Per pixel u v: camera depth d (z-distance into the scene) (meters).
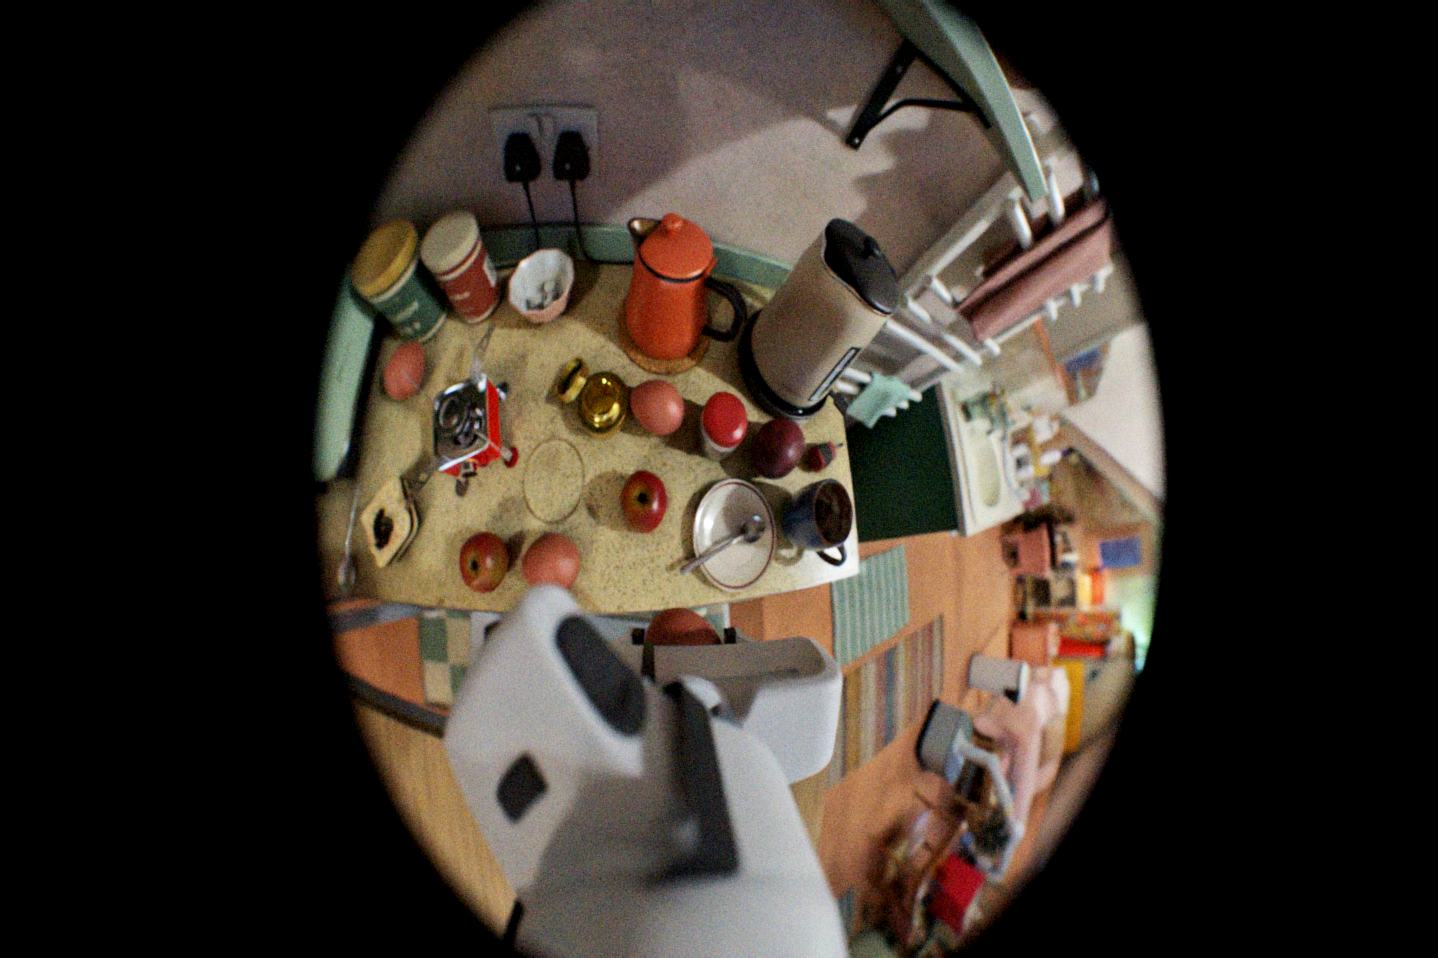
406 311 0.186
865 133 0.225
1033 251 0.227
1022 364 0.666
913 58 0.139
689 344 0.370
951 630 1.890
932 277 0.351
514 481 0.282
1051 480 2.423
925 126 0.204
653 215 0.342
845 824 1.224
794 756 0.109
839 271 0.344
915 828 1.208
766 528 0.391
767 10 0.127
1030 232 0.227
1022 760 1.263
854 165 0.278
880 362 0.769
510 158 0.179
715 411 0.333
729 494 0.381
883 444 1.062
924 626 1.734
